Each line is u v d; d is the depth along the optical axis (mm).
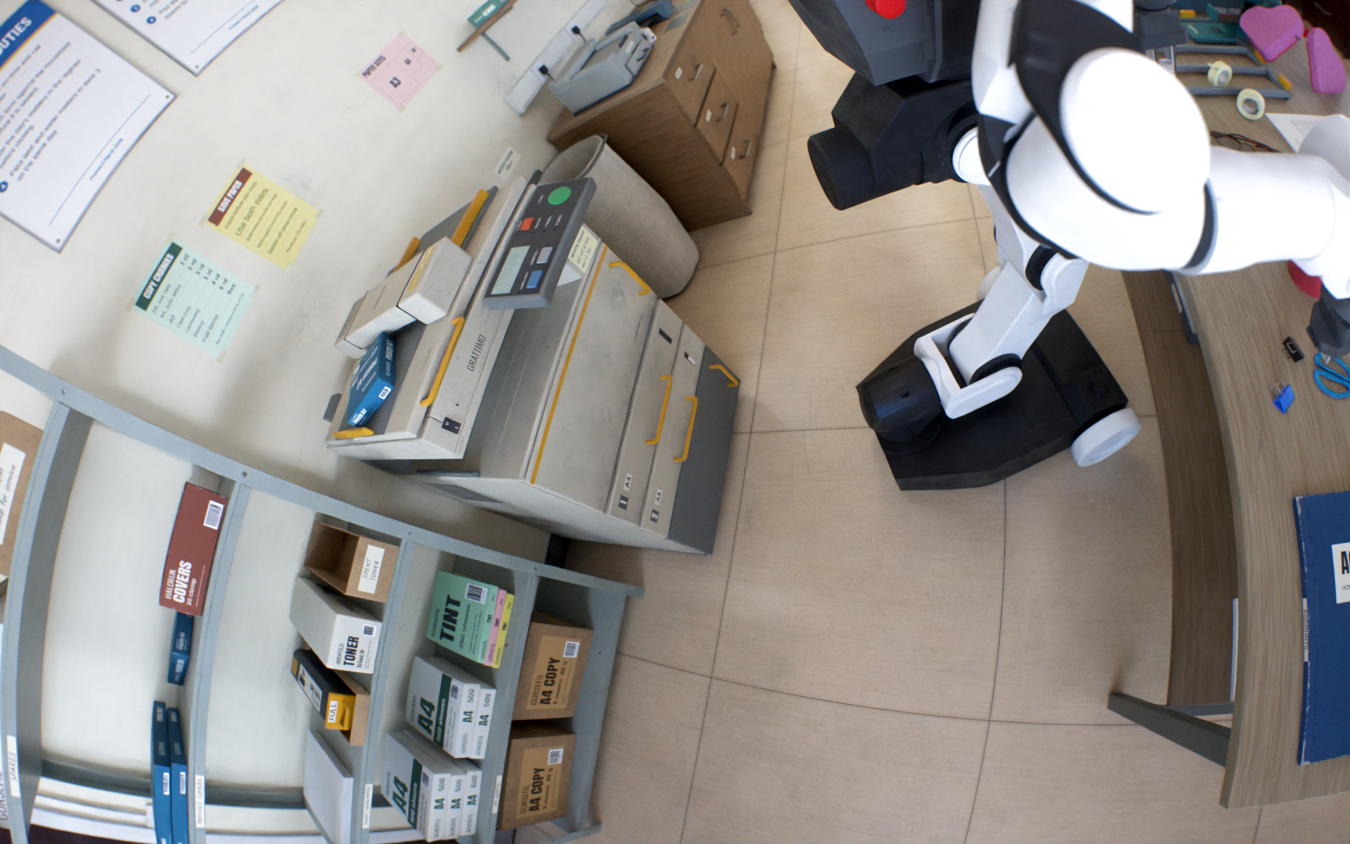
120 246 581
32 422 420
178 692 669
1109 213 162
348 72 1034
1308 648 237
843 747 1121
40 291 411
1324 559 253
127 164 546
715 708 1343
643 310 1227
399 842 1091
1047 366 1041
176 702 657
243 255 878
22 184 301
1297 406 321
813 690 1227
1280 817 417
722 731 1302
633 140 1759
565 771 1333
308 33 881
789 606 1359
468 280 821
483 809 1016
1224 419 386
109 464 598
